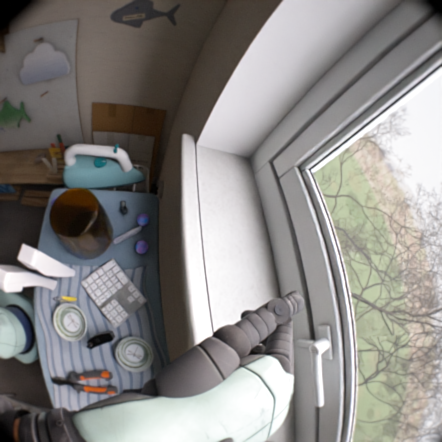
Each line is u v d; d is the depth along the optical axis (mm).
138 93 688
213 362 60
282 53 184
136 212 469
